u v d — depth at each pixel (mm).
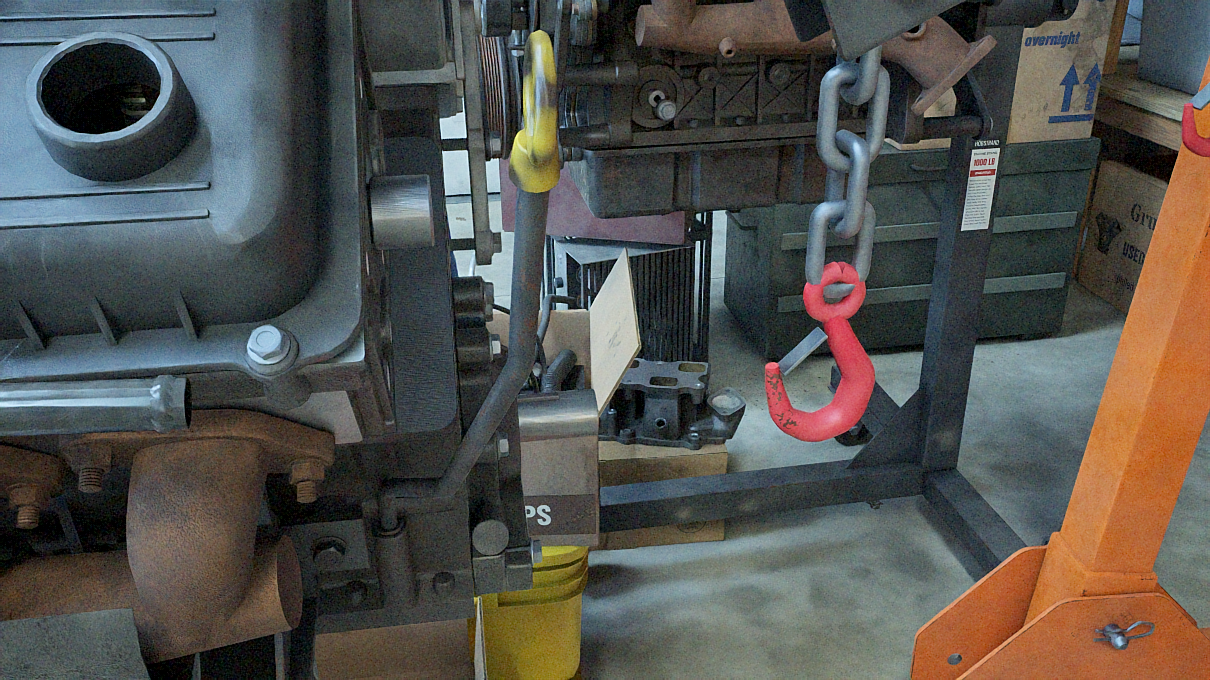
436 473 591
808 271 550
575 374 1307
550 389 1203
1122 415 1070
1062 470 1921
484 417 411
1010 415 2105
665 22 1075
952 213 1482
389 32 575
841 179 544
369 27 570
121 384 301
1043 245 2310
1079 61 2151
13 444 420
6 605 425
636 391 1741
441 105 701
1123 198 2515
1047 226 2285
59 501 546
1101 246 2612
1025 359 2329
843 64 509
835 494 1632
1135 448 1056
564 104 1238
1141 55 2446
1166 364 1017
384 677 1106
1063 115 2195
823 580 1643
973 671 1144
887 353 2363
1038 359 2328
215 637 439
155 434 400
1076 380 2237
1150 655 1157
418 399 493
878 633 1533
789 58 1259
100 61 333
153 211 320
